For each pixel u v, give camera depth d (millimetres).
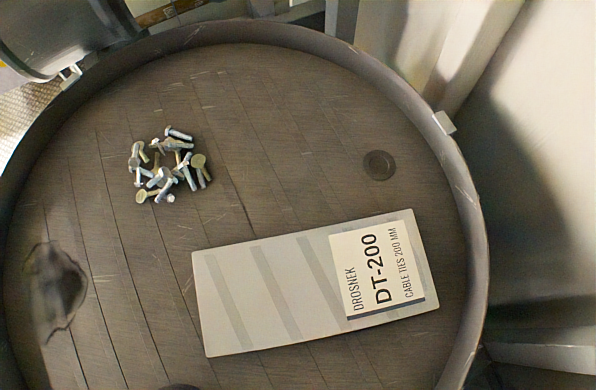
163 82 460
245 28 459
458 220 387
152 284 362
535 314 558
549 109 379
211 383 325
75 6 430
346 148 420
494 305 694
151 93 453
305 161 415
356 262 349
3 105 1572
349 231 361
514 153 476
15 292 353
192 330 344
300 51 477
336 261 350
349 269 347
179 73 465
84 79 429
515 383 589
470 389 1009
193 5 578
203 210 393
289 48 478
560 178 405
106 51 601
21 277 360
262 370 330
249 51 478
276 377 329
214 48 481
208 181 406
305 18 607
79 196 400
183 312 351
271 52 476
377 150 418
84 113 445
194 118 438
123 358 332
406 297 336
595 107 313
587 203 372
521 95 416
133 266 369
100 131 433
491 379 518
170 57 477
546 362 363
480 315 313
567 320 474
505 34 387
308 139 425
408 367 331
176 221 388
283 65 467
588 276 406
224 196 399
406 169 411
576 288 436
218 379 327
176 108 444
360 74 455
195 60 474
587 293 416
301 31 445
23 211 392
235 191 401
